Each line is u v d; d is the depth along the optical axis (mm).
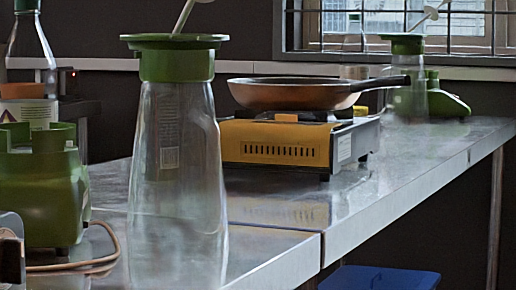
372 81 1615
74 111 3300
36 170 1081
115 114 3617
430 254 3177
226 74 3416
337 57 3193
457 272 3144
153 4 3507
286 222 1285
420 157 1948
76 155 1128
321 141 1589
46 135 1085
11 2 3768
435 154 1996
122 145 3617
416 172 1741
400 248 3217
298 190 1542
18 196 1056
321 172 1595
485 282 3108
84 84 3661
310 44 3368
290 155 1610
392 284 2568
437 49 3188
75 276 989
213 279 987
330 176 1691
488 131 2463
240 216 1325
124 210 1360
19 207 1055
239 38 3382
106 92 3624
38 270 1005
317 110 1730
